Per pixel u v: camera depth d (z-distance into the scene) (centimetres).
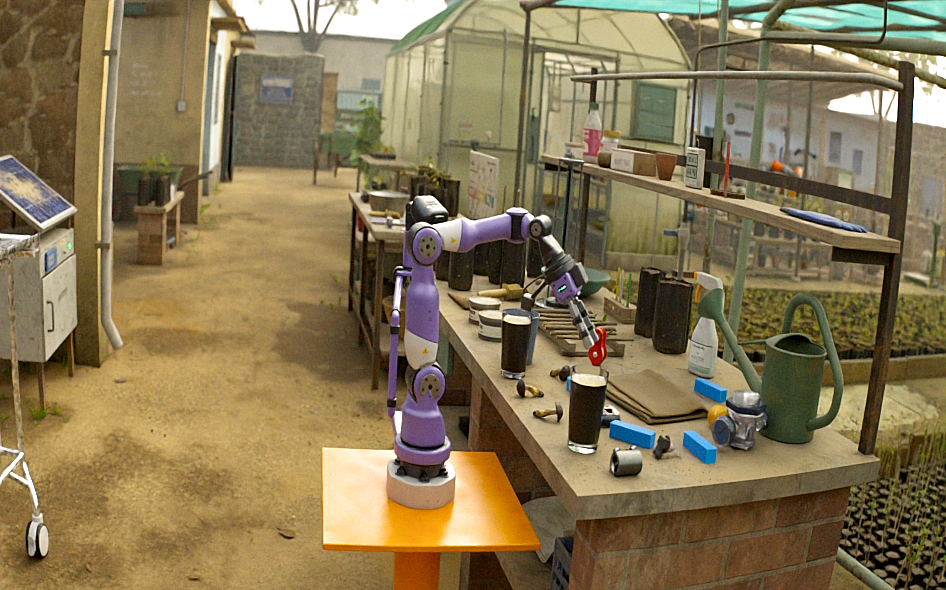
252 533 273.9
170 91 892.9
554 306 246.5
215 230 899.6
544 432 156.5
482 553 228.0
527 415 165.1
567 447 149.7
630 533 138.7
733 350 179.0
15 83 372.4
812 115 2154.8
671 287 217.9
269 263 746.1
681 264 340.8
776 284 919.6
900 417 455.5
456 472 173.5
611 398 177.0
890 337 148.4
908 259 1179.1
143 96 884.3
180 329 505.9
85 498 270.9
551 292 287.6
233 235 874.9
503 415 174.8
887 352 148.8
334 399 419.6
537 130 854.9
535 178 862.9
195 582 236.3
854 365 523.6
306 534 279.8
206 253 761.5
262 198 1229.5
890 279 146.5
